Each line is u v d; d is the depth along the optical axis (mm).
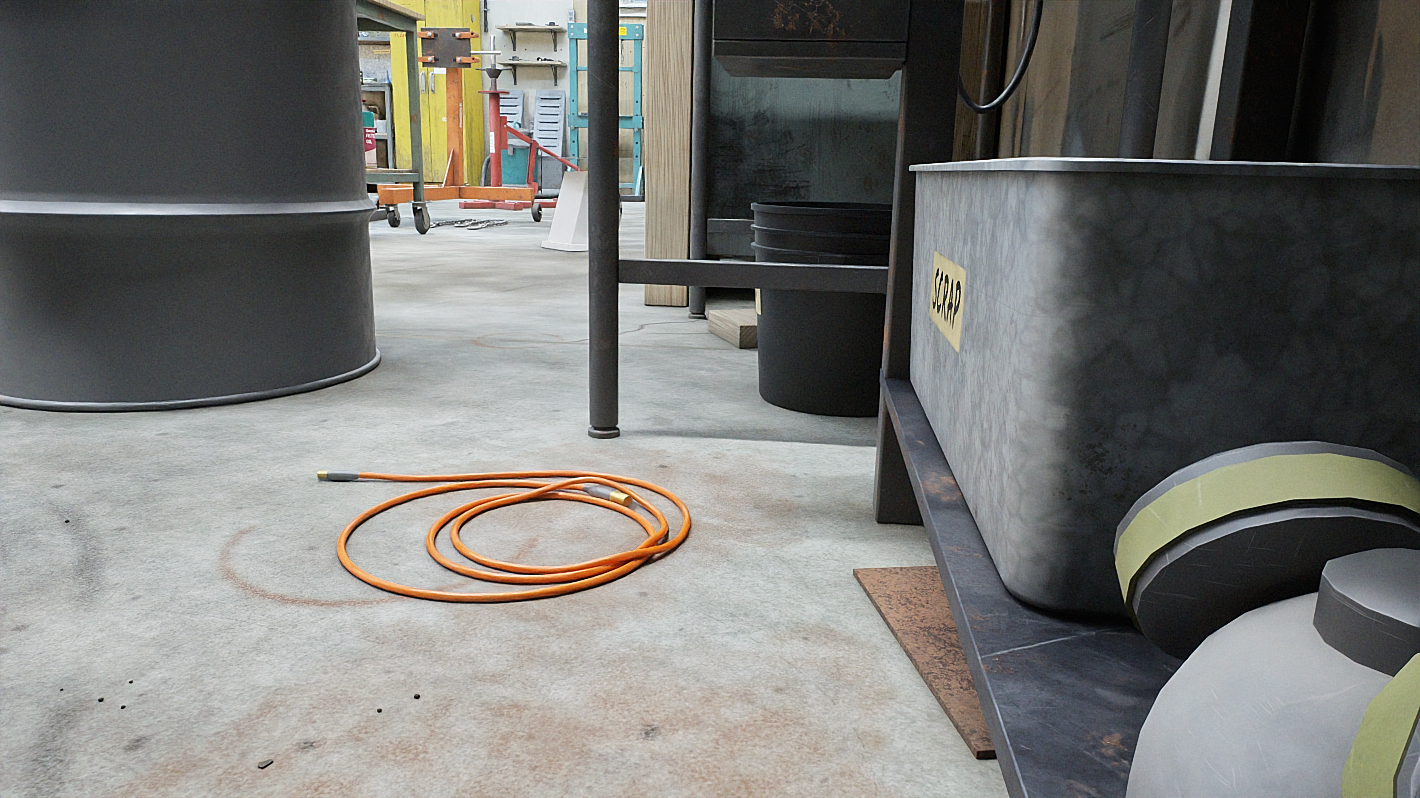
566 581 627
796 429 1011
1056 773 246
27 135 944
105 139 952
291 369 1101
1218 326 299
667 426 1010
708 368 1309
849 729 469
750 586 627
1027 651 309
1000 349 358
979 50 1713
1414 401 299
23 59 927
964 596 348
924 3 655
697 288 1721
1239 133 653
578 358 1354
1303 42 637
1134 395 308
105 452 873
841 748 453
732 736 460
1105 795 238
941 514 432
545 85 8038
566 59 7971
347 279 1169
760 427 1015
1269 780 185
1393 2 563
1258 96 646
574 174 3083
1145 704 280
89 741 444
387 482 812
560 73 8002
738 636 559
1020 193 326
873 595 607
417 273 2331
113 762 429
